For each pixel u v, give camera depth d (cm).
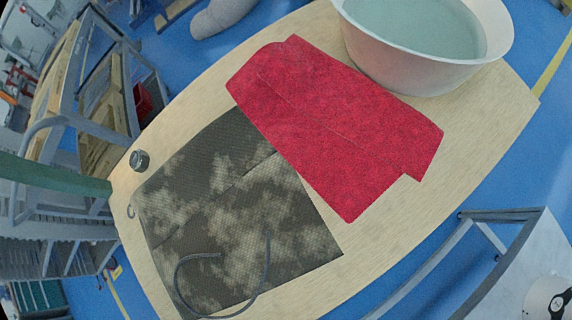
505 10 22.0
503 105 30.8
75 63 29.9
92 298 81.8
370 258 26.5
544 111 111.0
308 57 29.6
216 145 28.3
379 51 23.0
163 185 27.2
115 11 166.4
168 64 125.0
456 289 90.6
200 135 27.0
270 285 25.6
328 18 35.0
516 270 40.9
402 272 93.9
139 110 89.4
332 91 30.5
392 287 92.4
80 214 43.9
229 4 110.8
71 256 47.3
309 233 27.2
